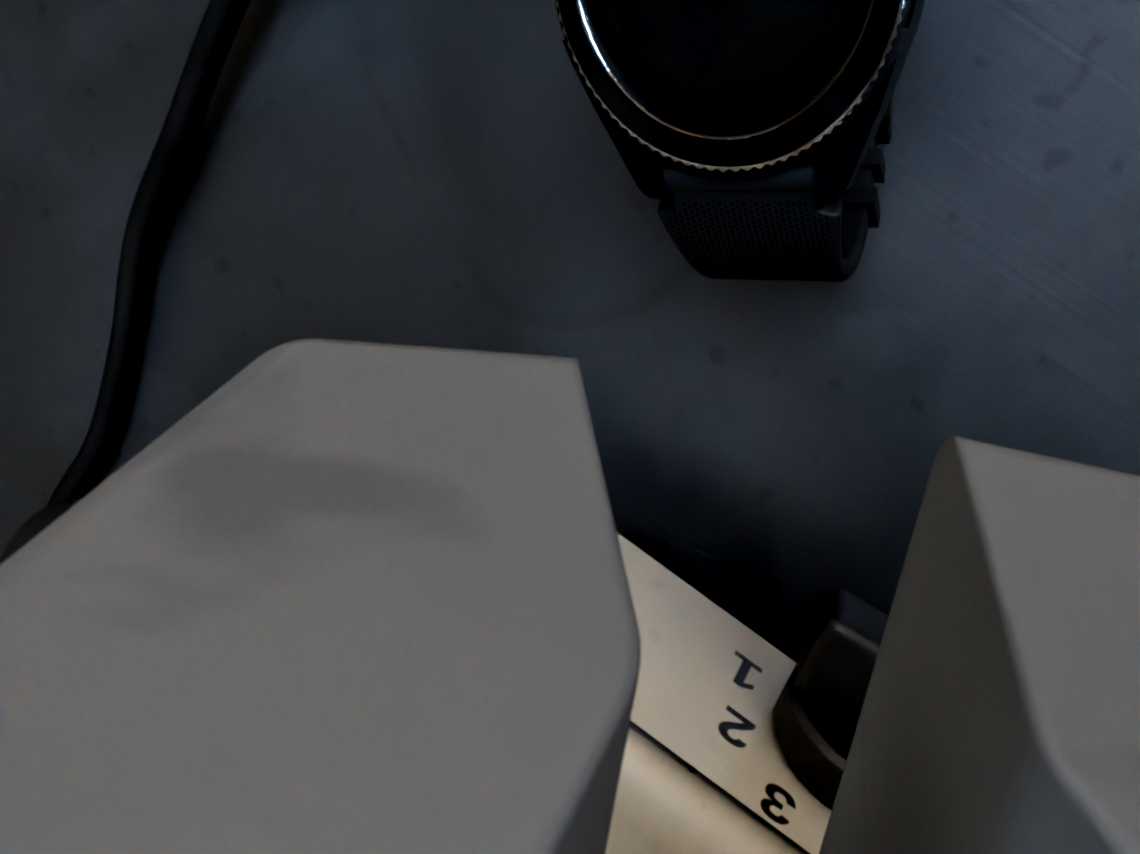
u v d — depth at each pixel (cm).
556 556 6.2
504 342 27.4
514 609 5.9
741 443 26.3
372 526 6.3
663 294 26.1
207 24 26.2
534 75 25.8
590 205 26.1
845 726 23.0
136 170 29.3
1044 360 24.1
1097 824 5.4
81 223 30.1
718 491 26.8
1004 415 24.5
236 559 6.0
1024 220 23.6
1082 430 24.1
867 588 26.3
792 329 25.4
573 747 5.2
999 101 23.2
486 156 26.6
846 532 26.1
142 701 5.2
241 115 28.1
